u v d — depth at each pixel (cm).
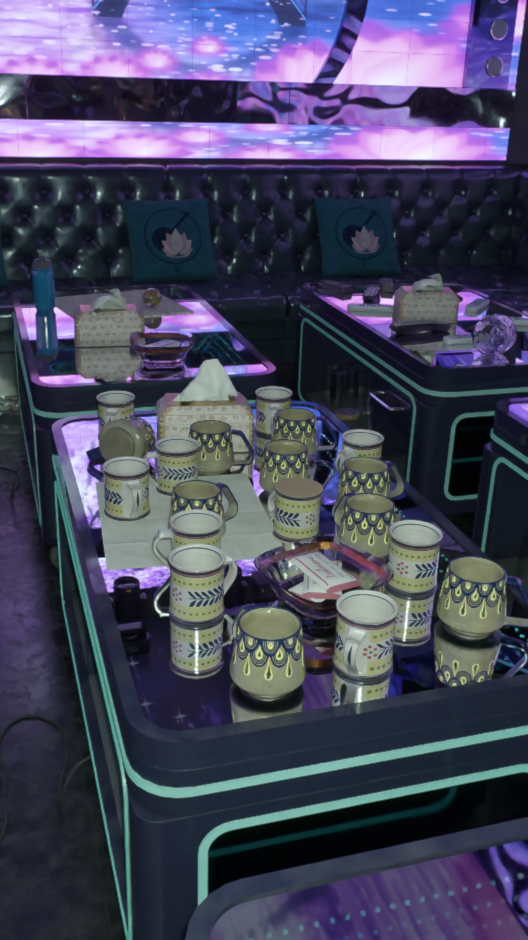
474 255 522.5
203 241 458.2
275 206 480.6
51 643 238.1
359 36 476.1
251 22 458.6
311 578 141.7
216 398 205.6
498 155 523.3
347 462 176.5
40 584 265.4
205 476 190.5
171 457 177.8
